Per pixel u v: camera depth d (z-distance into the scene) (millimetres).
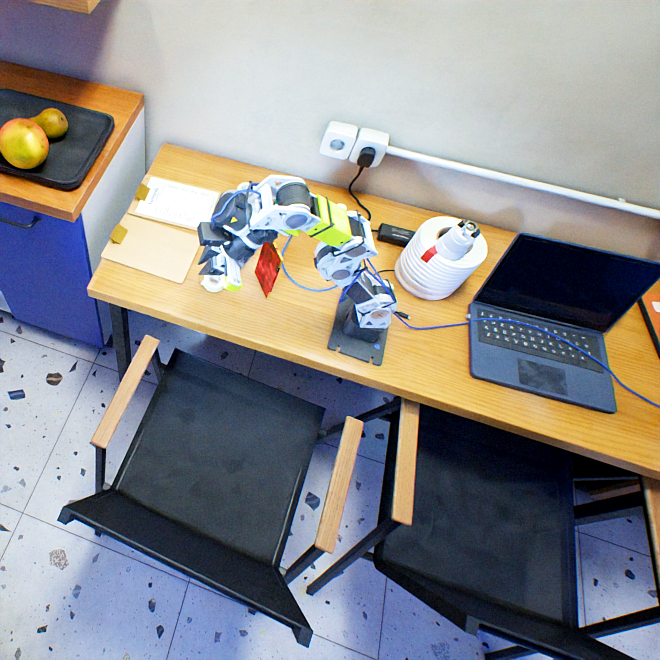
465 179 1311
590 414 1109
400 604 1556
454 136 1227
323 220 848
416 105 1197
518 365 1153
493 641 1508
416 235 1207
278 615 818
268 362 1986
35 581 1580
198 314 1235
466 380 1149
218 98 1372
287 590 1032
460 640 1508
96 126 1342
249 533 1269
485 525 1279
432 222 1208
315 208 859
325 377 1955
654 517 1085
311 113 1311
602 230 1293
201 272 1010
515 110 1128
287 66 1230
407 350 1188
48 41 1414
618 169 1154
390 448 1363
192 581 1584
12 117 1358
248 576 1024
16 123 1157
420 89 1164
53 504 1700
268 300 1259
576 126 1111
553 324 1211
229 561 1102
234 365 1978
